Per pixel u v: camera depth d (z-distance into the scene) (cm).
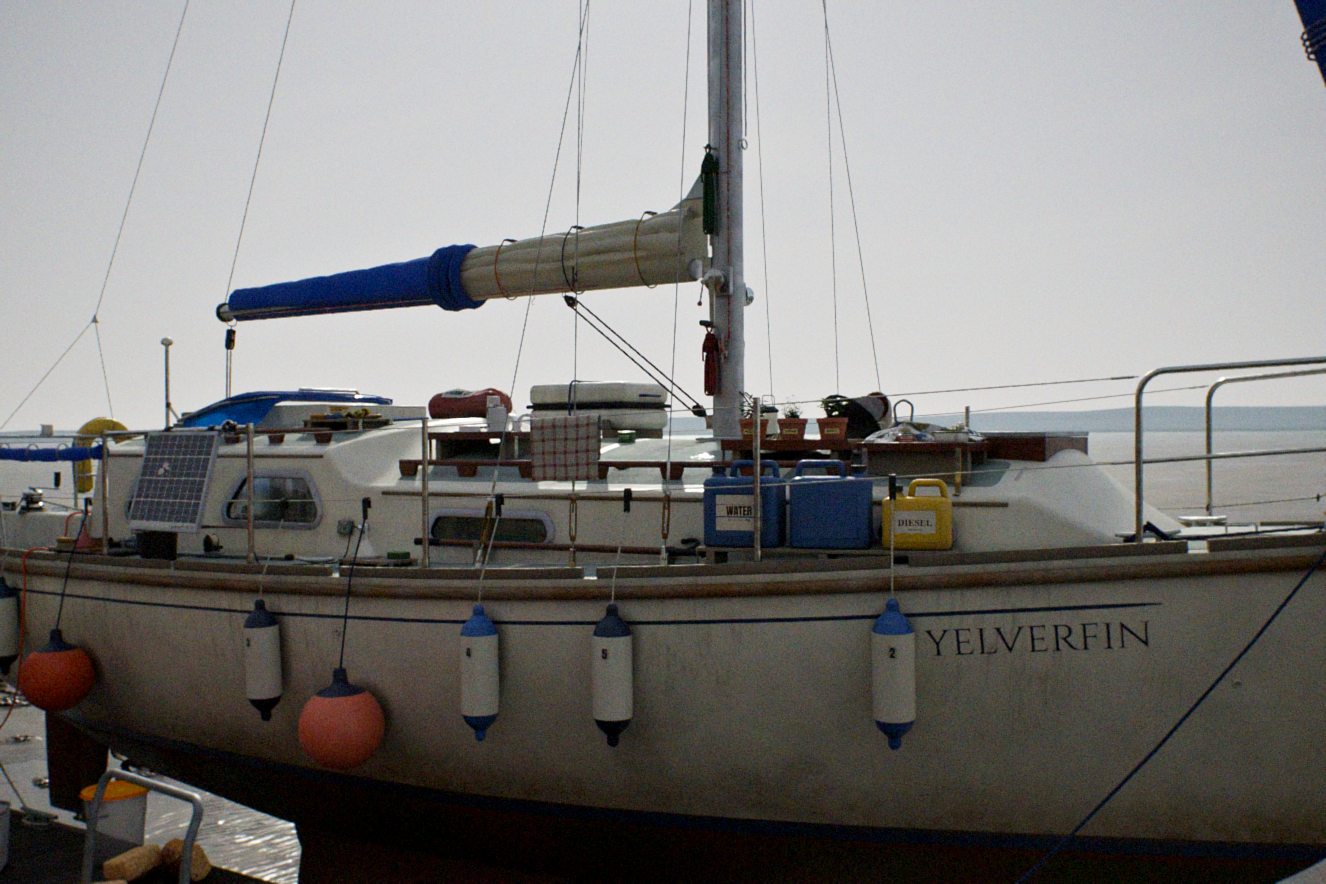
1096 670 444.0
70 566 649.9
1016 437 547.4
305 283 747.6
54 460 672.6
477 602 503.7
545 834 540.0
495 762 521.0
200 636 588.5
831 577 455.7
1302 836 457.6
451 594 506.0
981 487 478.1
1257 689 439.4
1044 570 439.6
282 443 651.6
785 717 470.3
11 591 681.7
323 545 609.1
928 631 450.2
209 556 634.9
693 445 576.6
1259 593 432.2
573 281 503.5
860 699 461.6
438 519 575.0
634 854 532.5
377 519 592.7
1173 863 471.8
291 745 578.2
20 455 692.6
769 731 474.2
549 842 544.2
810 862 507.0
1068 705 449.3
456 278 671.3
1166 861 471.8
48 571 658.9
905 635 439.1
